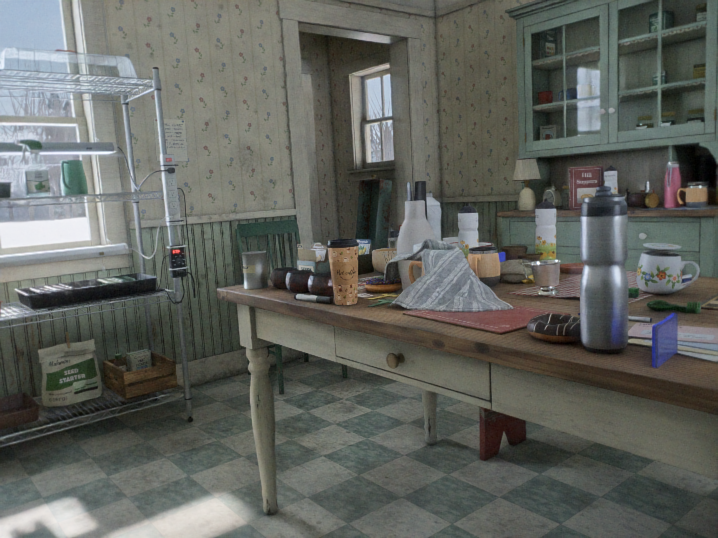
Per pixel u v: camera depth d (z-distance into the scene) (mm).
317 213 5386
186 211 3301
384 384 3227
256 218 3566
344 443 2506
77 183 2610
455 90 4313
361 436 2567
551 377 1050
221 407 3019
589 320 980
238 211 3498
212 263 3410
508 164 4043
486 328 1175
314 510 1993
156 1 3122
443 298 1422
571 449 2330
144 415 2969
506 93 3982
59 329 2932
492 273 1654
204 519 1977
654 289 1409
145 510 2056
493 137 4109
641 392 872
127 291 2728
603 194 960
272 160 3615
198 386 3377
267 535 1863
